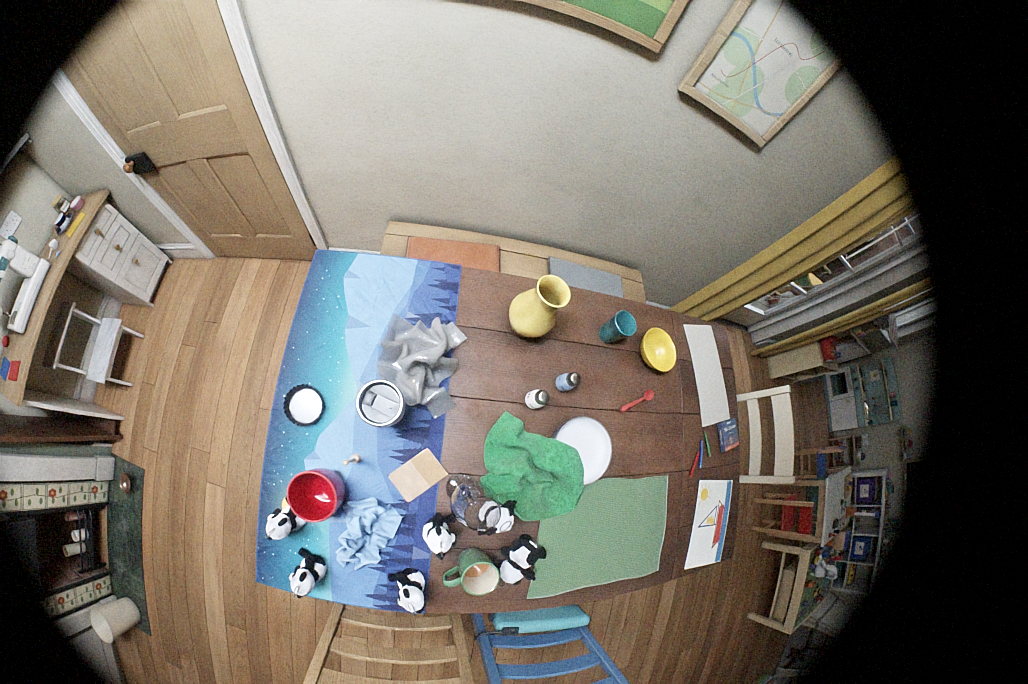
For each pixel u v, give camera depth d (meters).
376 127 0.731
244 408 1.257
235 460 1.173
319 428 0.601
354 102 0.640
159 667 0.600
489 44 0.466
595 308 0.780
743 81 0.331
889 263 0.541
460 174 0.908
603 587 0.549
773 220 0.704
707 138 0.544
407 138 0.773
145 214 0.999
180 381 1.234
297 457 0.574
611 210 0.953
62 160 0.466
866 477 1.081
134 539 0.891
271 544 0.503
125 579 0.776
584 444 0.653
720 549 0.594
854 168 0.308
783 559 1.055
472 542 0.566
